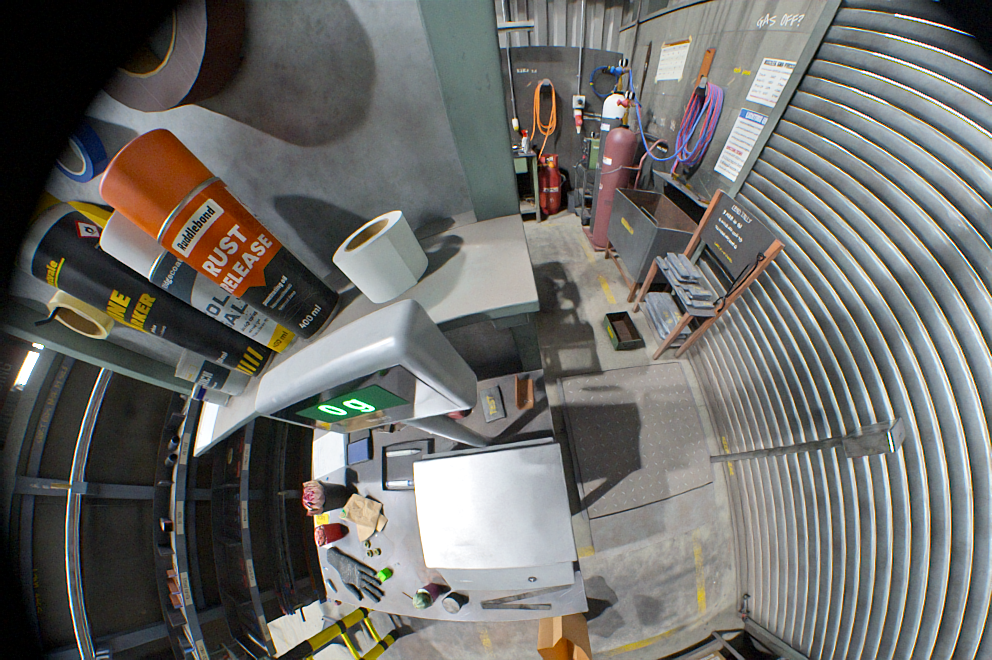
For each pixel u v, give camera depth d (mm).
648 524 1211
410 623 1011
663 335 1333
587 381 1419
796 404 698
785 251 500
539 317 1607
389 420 146
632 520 1212
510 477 361
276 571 573
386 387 96
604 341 1551
